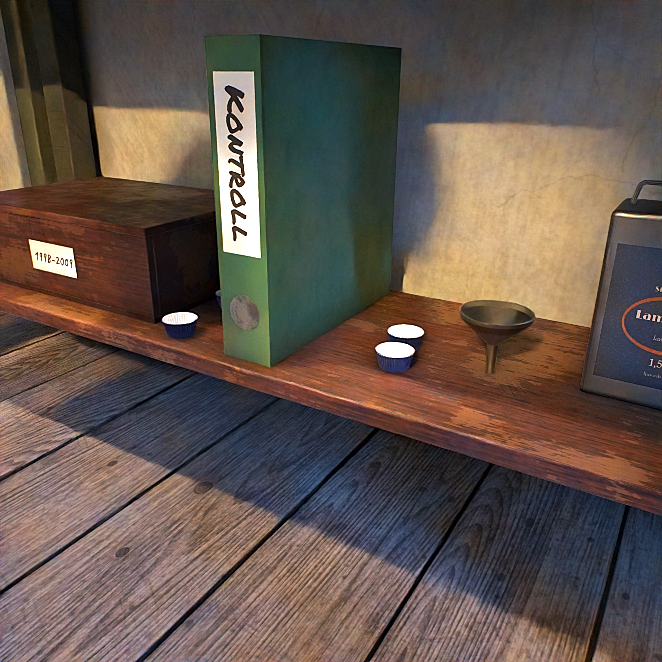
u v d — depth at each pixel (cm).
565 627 61.7
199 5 96.7
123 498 80.0
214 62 56.2
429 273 91.2
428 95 82.8
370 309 81.4
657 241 52.6
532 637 60.5
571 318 82.6
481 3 75.8
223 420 98.3
